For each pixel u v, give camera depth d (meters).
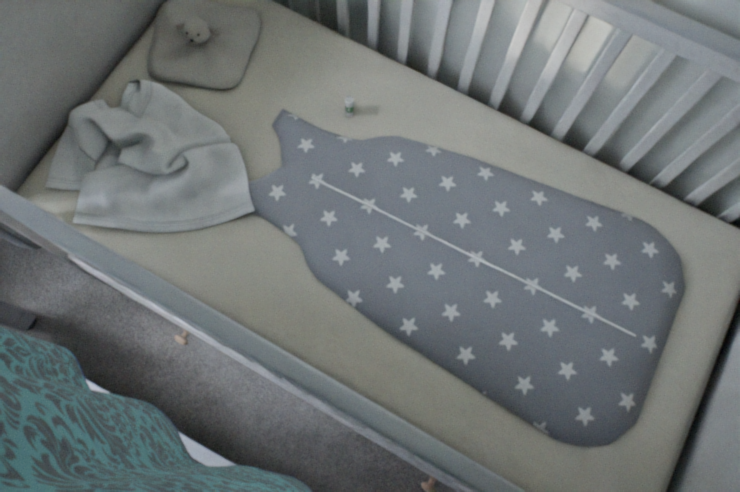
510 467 0.940
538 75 1.125
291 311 1.011
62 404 0.426
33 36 0.976
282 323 1.004
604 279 1.009
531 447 0.949
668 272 1.019
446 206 1.047
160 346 1.528
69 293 1.567
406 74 1.152
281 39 1.173
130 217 1.051
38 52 1.001
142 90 1.108
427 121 1.121
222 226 1.055
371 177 1.062
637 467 0.941
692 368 0.989
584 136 1.212
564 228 1.038
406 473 1.442
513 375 0.964
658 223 1.065
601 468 0.940
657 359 0.985
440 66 1.257
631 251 1.027
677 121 0.956
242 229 1.054
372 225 1.033
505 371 0.966
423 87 1.144
